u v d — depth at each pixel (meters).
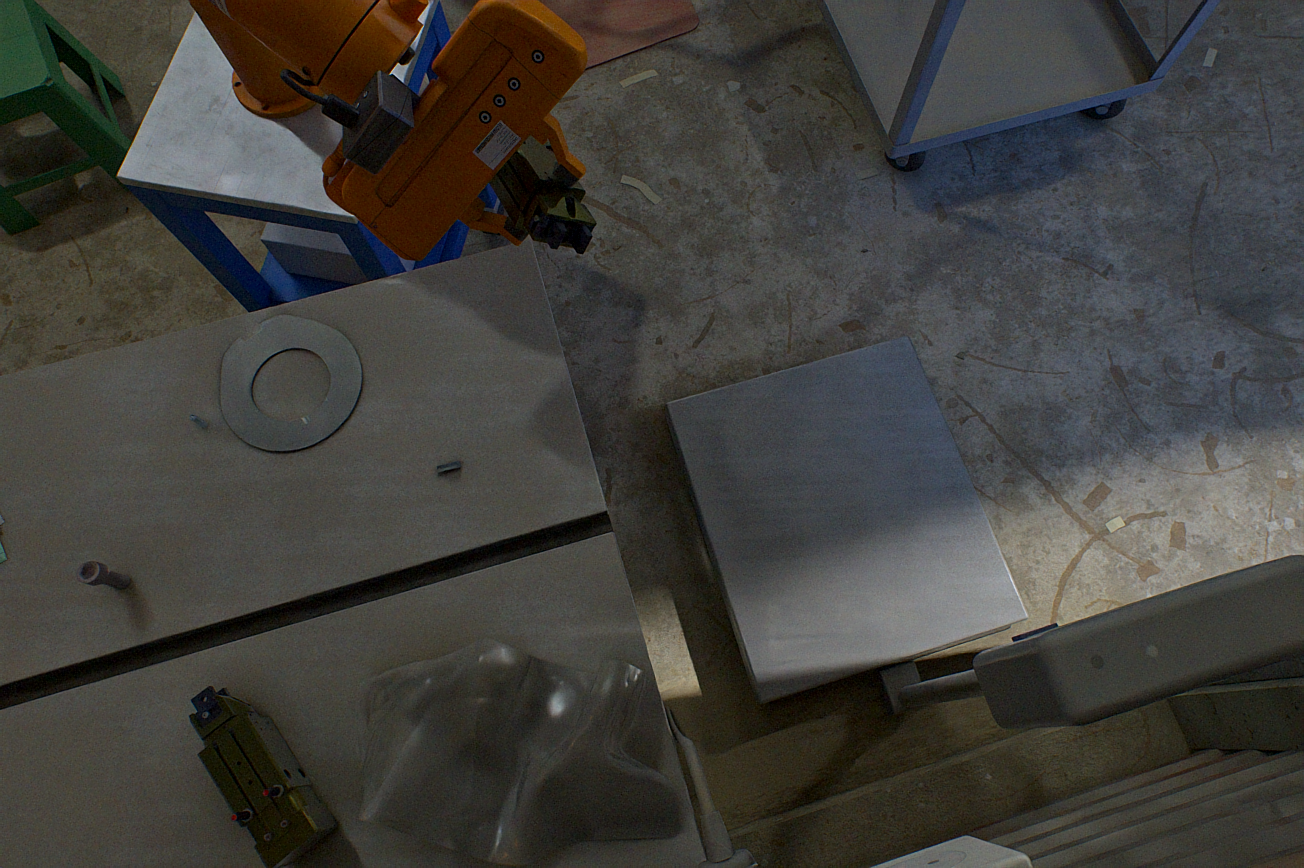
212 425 0.763
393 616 0.707
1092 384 1.584
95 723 0.680
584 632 0.702
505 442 0.757
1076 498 1.512
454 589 0.714
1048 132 1.770
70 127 1.574
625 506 1.511
